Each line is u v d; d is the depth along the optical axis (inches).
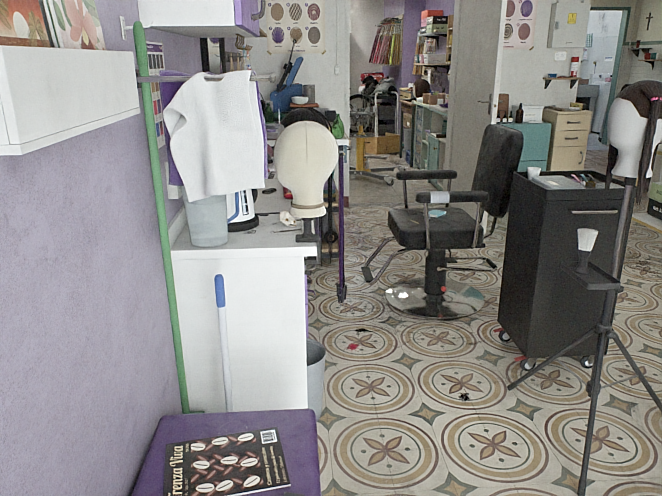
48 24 34.23
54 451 34.48
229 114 51.50
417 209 125.24
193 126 52.06
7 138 24.50
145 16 56.36
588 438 69.69
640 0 314.44
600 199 84.85
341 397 89.26
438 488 70.21
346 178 199.94
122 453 47.39
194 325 67.66
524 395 89.38
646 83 62.53
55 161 35.82
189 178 54.04
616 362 98.82
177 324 60.70
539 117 188.84
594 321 91.93
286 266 65.86
